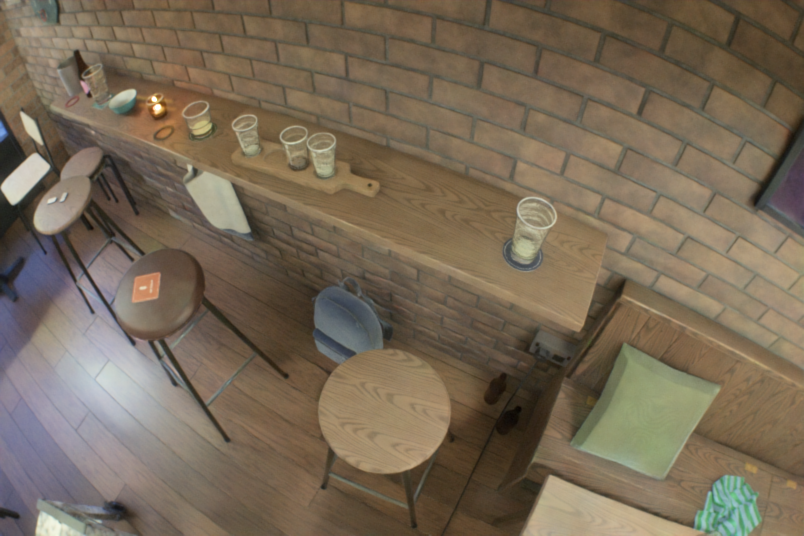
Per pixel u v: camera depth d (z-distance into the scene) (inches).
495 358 69.29
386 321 78.42
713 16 20.28
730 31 20.34
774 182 24.93
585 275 37.33
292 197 42.56
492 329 63.39
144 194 94.71
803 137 20.81
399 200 42.17
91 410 68.91
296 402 71.93
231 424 69.36
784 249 28.60
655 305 40.87
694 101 25.86
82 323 79.42
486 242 39.35
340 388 42.54
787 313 32.44
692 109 26.58
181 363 75.36
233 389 72.93
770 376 36.34
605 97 30.19
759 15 17.87
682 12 21.56
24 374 71.74
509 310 58.05
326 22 37.70
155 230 93.28
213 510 60.81
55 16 54.96
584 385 54.85
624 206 36.79
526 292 36.43
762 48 19.38
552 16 27.50
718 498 43.21
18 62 77.20
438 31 33.26
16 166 91.55
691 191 31.42
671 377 43.40
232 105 52.09
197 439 67.54
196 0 41.56
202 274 51.15
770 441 42.27
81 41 58.67
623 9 24.04
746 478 44.25
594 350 49.66
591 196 38.06
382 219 40.86
